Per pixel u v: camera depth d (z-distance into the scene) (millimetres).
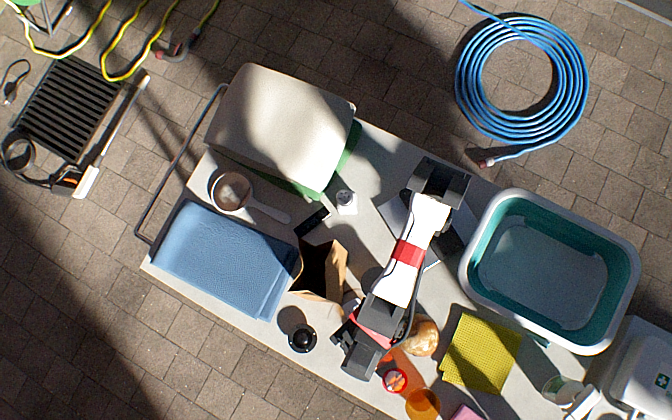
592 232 1133
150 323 2099
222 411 1998
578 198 2027
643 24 2151
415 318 1196
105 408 2044
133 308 2120
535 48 2176
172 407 2020
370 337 882
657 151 2031
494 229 1217
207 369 2037
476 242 1143
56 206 2254
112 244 2187
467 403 1187
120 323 2112
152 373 2056
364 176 1324
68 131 2326
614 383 1124
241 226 1314
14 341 2145
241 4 2367
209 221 1320
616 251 1130
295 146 1223
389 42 2248
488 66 2179
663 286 1922
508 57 2179
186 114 2276
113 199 2230
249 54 2305
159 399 2031
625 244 1108
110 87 2486
